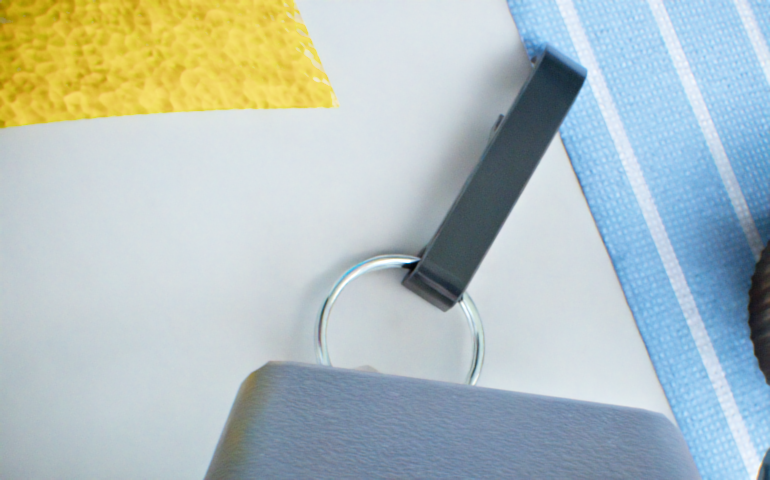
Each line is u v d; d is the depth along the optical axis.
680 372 0.281
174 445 0.242
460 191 0.262
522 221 0.277
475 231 0.260
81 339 0.240
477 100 0.280
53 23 0.250
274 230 0.258
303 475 0.081
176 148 0.254
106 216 0.247
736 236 0.294
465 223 0.260
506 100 0.282
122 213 0.248
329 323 0.257
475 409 0.095
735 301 0.290
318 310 0.254
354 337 0.259
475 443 0.089
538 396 0.099
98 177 0.248
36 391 0.235
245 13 0.264
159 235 0.249
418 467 0.084
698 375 0.282
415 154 0.272
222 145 0.258
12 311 0.237
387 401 0.094
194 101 0.256
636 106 0.292
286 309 0.255
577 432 0.093
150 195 0.250
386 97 0.273
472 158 0.276
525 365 0.270
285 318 0.254
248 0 0.265
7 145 0.243
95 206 0.246
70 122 0.248
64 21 0.251
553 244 0.279
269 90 0.262
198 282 0.250
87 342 0.240
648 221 0.286
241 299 0.252
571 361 0.274
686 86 0.298
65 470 0.234
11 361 0.235
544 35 0.288
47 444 0.234
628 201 0.286
